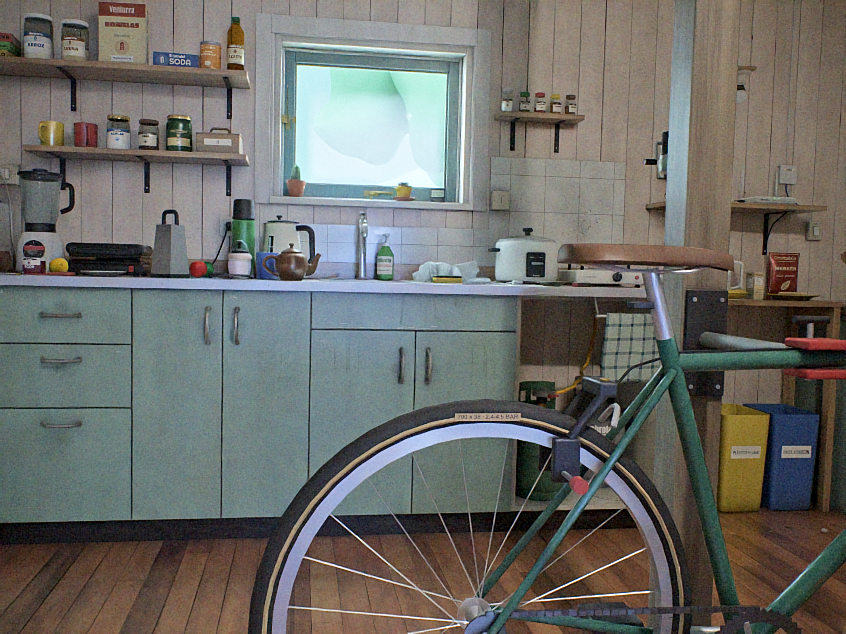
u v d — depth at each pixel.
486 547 2.727
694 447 1.241
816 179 3.497
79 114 3.029
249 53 3.106
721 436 3.182
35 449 2.575
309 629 2.076
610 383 1.188
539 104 3.197
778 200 3.266
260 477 2.688
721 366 1.240
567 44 3.291
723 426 3.170
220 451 2.663
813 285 3.529
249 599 2.254
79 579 2.368
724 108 1.616
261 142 3.121
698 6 1.594
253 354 2.658
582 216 3.340
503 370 2.789
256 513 2.695
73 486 2.600
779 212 3.360
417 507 2.776
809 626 2.166
